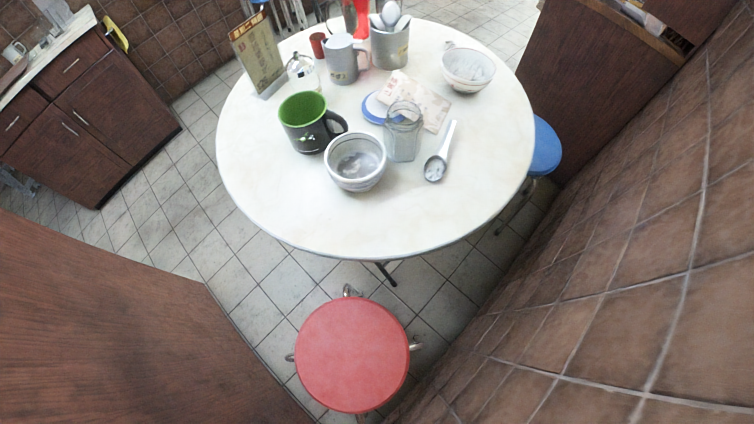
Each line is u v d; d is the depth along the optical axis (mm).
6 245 290
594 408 224
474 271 1171
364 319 671
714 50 403
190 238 1210
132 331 513
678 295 220
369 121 550
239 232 1227
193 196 1301
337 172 486
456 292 1136
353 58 543
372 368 626
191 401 514
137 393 395
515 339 555
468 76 591
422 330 1075
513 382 420
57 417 215
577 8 699
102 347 395
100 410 293
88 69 815
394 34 521
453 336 1065
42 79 659
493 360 571
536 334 489
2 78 588
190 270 1147
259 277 1147
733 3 352
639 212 423
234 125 550
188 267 1152
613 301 332
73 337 341
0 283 243
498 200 483
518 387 393
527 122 560
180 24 1286
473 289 1140
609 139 952
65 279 408
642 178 487
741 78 267
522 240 1227
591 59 792
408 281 1153
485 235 1235
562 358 349
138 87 1075
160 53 1307
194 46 1459
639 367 209
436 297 1127
